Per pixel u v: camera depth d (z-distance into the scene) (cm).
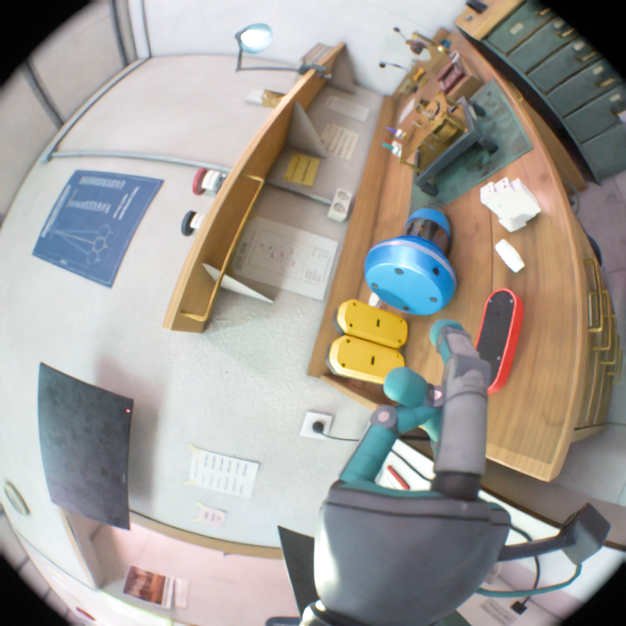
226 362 63.9
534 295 18.1
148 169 60.5
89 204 53.7
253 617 61.0
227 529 57.5
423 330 36.8
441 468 6.2
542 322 16.5
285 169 72.9
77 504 32.2
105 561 51.5
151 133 60.7
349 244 73.1
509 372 19.2
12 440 32.2
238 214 56.9
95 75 37.4
